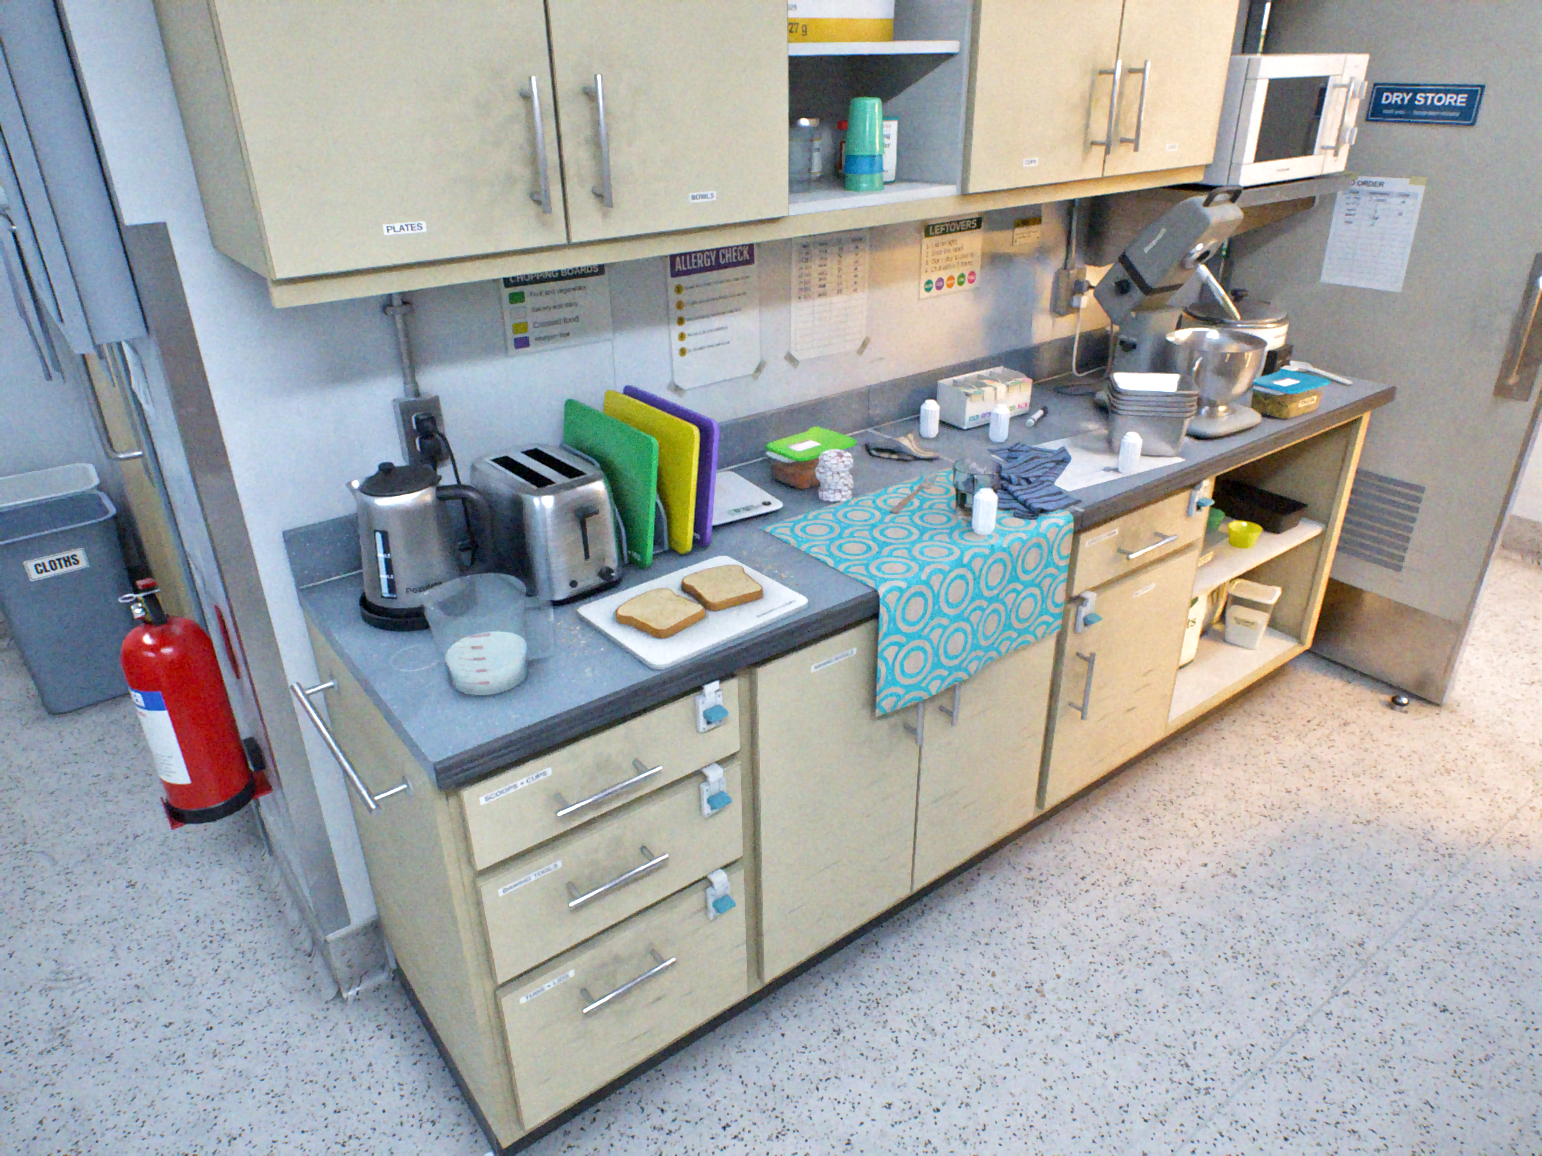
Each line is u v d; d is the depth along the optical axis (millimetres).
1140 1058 1953
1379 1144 1795
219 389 1575
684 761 1602
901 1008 2061
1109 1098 1879
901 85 1953
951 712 1949
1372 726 2889
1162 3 2053
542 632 1593
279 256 1254
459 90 1312
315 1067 1956
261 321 1578
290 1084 1925
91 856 2480
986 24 1798
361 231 1301
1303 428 2425
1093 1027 2015
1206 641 3061
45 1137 1836
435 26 1270
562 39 1368
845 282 2250
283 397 1635
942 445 2317
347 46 1220
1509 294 2543
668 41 1458
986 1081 1913
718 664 1534
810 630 1629
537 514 1591
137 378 1821
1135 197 2522
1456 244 2603
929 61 1884
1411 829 2510
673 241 1596
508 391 1864
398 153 1295
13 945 2234
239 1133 1838
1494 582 3645
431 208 1342
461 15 1283
